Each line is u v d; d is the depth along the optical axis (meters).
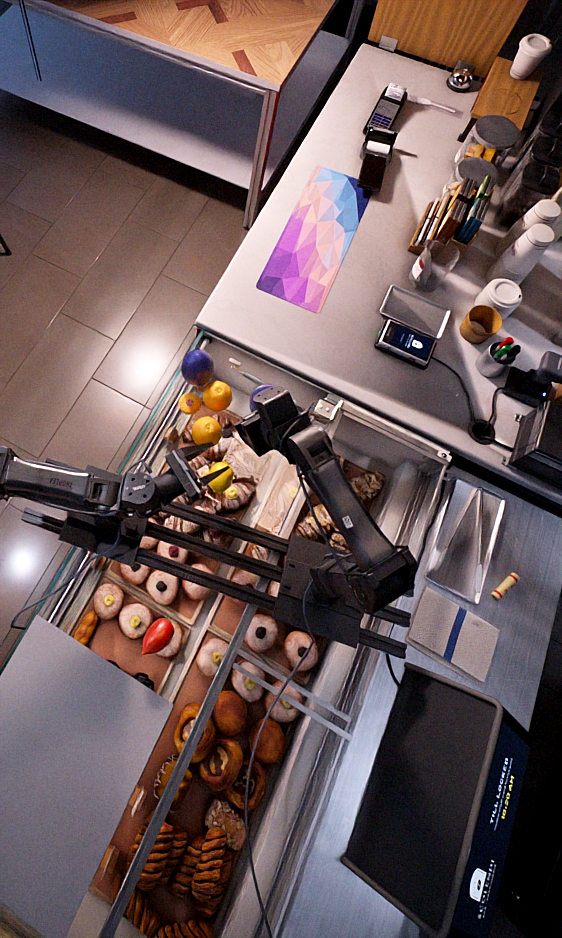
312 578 1.298
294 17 2.351
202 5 2.391
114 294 2.805
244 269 1.826
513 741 1.232
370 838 1.222
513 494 1.605
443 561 1.499
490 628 1.422
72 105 3.050
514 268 1.689
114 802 1.218
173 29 2.325
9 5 3.801
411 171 1.999
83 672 1.324
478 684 1.375
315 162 2.021
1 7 3.791
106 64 3.189
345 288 1.791
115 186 3.106
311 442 1.039
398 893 1.132
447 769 1.202
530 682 1.381
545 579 1.482
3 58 3.219
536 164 1.747
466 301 1.766
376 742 1.331
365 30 3.354
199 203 3.050
